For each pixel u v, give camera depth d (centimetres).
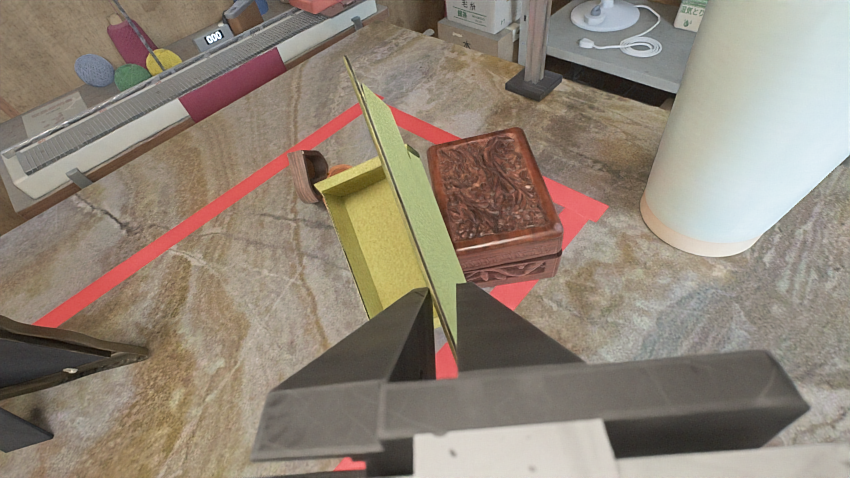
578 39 129.4
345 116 58.9
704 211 32.9
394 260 26.1
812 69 21.9
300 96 64.1
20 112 107.4
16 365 31.7
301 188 42.9
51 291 45.0
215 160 56.3
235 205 49.9
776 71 23.0
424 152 51.5
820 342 31.2
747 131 26.3
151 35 119.3
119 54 116.1
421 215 19.6
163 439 33.2
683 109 30.3
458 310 10.1
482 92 58.2
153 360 37.9
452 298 19.5
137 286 43.8
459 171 39.1
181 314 40.7
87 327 41.3
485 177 38.0
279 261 43.4
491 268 35.4
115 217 51.5
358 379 6.0
